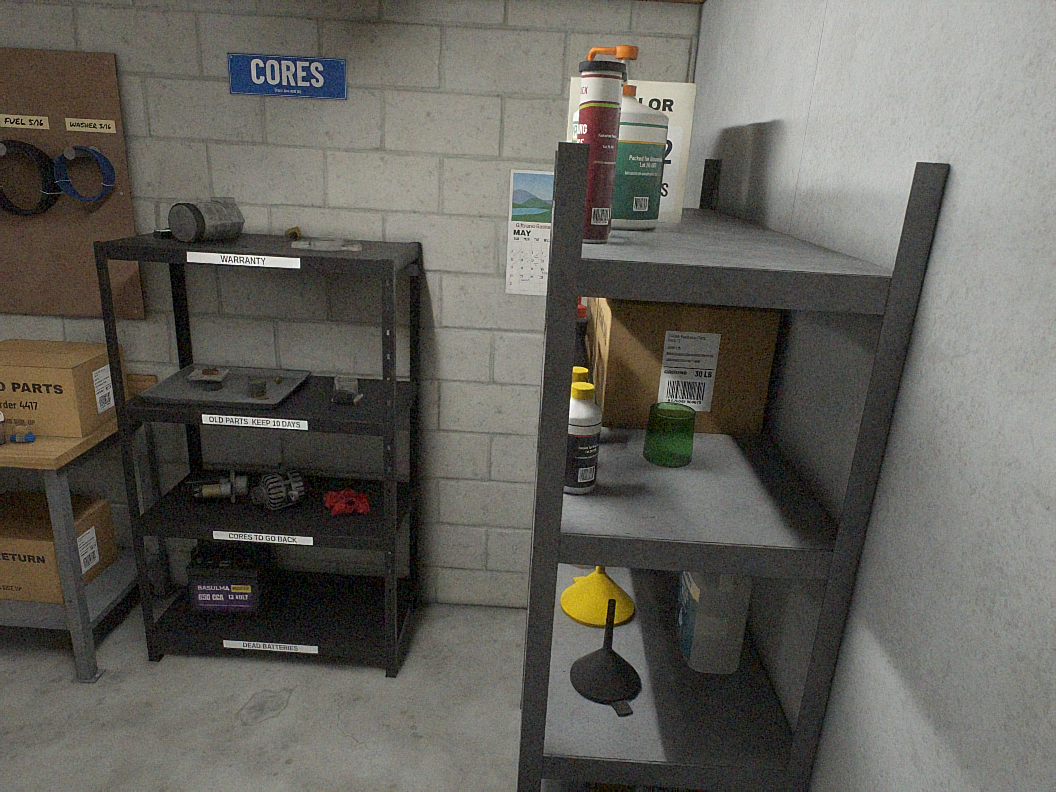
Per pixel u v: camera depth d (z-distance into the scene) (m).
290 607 2.786
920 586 0.825
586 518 1.029
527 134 2.459
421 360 2.725
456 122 2.455
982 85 0.765
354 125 2.470
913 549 0.845
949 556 0.772
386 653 2.591
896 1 0.973
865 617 0.954
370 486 2.824
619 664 1.243
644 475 1.181
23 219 2.586
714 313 1.306
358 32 2.378
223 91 2.450
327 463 2.872
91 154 2.475
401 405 2.481
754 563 0.987
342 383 2.460
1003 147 0.722
